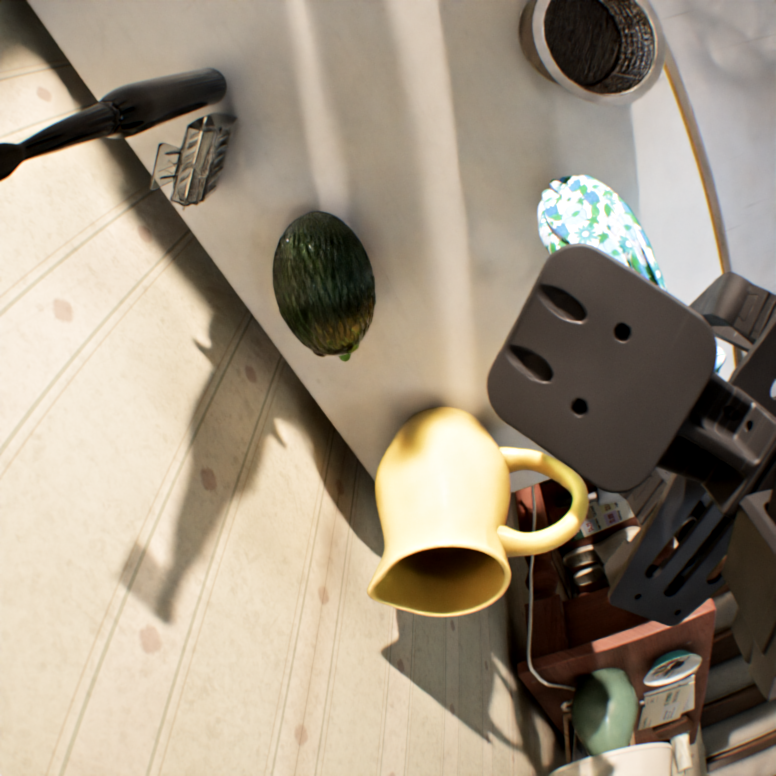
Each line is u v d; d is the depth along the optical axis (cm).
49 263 25.5
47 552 19.9
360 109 30.1
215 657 26.0
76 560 21.1
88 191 30.0
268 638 30.4
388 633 44.0
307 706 30.7
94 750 17.3
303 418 45.1
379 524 50.7
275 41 27.8
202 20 27.1
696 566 15.8
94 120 17.4
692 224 30.5
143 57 28.7
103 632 20.7
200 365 35.0
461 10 25.2
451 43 26.6
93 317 27.4
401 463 37.9
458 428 38.5
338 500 45.2
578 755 77.7
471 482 35.2
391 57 27.8
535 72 26.8
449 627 57.3
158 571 25.2
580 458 11.6
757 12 21.1
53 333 24.4
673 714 82.7
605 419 11.1
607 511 135.0
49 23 26.9
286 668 30.6
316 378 42.8
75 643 19.2
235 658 27.3
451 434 37.8
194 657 24.8
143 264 33.0
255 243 36.5
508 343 12.1
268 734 26.6
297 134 31.5
